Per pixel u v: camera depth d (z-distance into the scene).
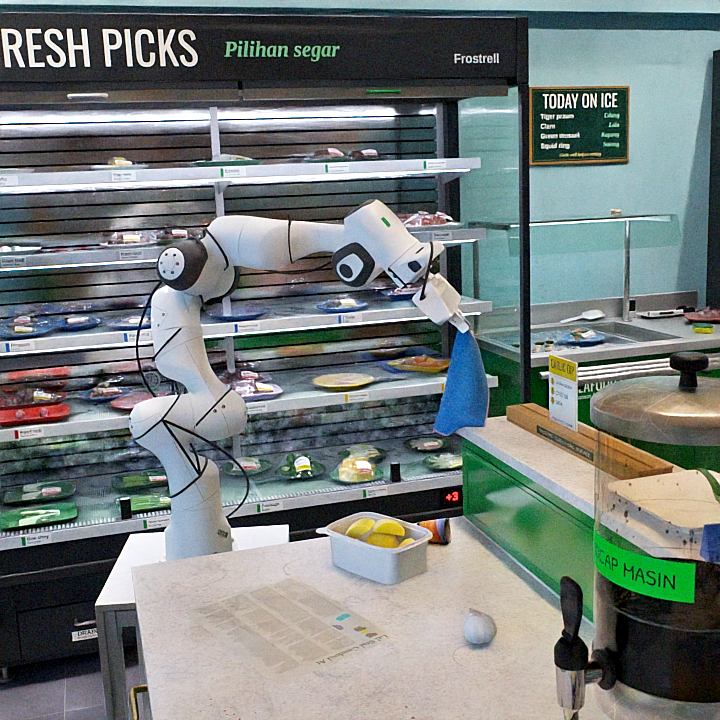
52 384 3.341
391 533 1.636
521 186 3.055
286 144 3.505
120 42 2.613
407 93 2.918
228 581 1.614
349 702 1.222
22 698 2.797
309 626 1.436
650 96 4.013
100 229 3.299
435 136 3.604
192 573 1.654
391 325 3.684
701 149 4.132
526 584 1.553
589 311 4.044
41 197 3.223
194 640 1.408
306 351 3.599
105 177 2.937
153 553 2.140
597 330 3.858
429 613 1.463
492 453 1.679
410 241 1.777
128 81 2.643
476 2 3.653
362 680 1.275
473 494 1.810
